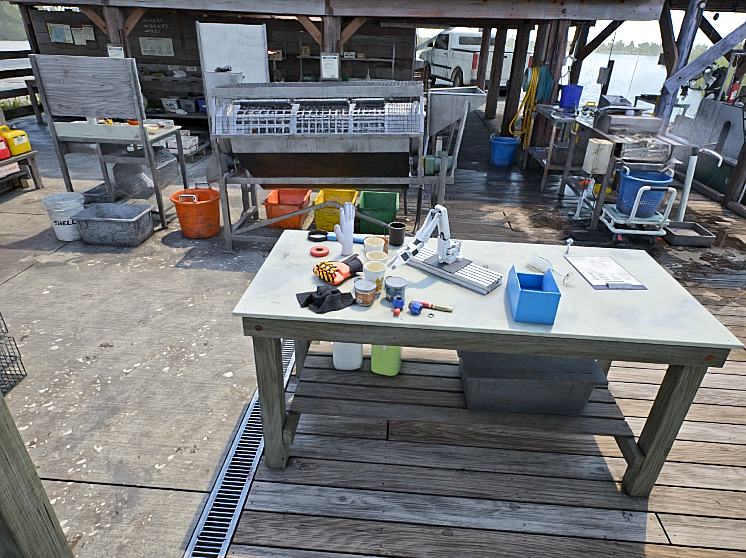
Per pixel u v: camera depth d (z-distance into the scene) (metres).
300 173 4.207
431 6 6.218
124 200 4.677
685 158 7.016
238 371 2.722
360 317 1.690
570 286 1.956
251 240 4.076
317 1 6.276
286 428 2.026
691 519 1.978
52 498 1.962
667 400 1.824
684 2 9.242
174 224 4.666
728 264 4.275
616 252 2.285
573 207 5.572
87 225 4.069
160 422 2.355
